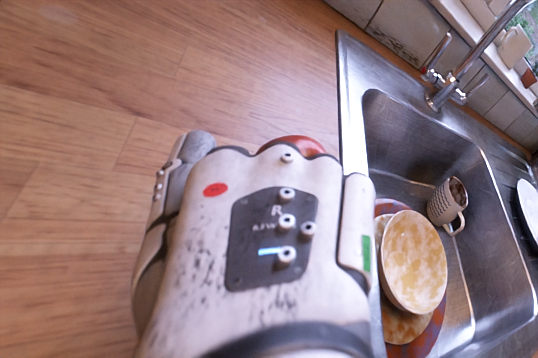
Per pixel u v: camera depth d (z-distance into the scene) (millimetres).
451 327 519
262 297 77
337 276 94
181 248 80
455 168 701
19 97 144
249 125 236
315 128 294
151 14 217
